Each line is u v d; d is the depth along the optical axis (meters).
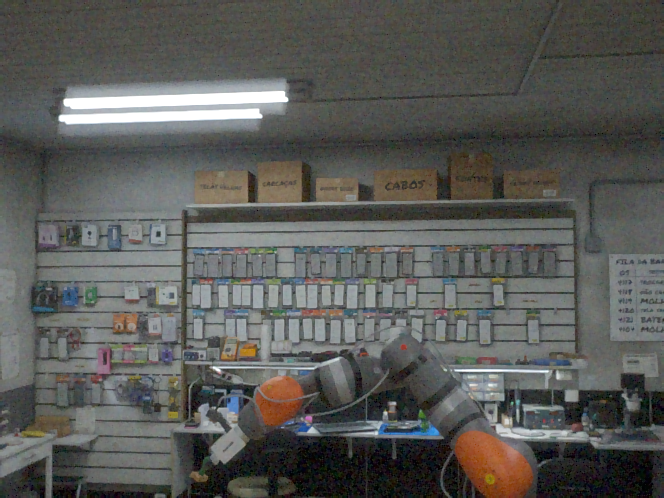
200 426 4.864
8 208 4.957
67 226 5.233
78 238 5.254
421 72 3.382
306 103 3.975
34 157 5.287
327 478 5.053
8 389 4.939
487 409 4.893
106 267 5.230
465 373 4.839
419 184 4.768
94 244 5.192
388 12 2.613
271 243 5.151
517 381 4.787
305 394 2.316
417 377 2.168
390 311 5.007
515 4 2.541
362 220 5.074
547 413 4.720
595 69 3.342
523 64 3.260
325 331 5.080
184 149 5.253
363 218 5.073
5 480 4.894
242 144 5.192
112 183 5.332
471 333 4.956
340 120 4.409
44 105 4.003
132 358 5.154
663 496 4.465
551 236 4.914
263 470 4.520
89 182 5.354
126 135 4.851
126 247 5.217
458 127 4.627
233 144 5.190
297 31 2.814
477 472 2.035
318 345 5.083
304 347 5.094
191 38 2.891
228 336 5.154
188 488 5.163
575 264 4.885
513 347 4.918
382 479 5.005
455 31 2.820
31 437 4.531
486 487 2.015
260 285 5.108
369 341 5.030
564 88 3.680
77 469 5.202
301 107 4.068
